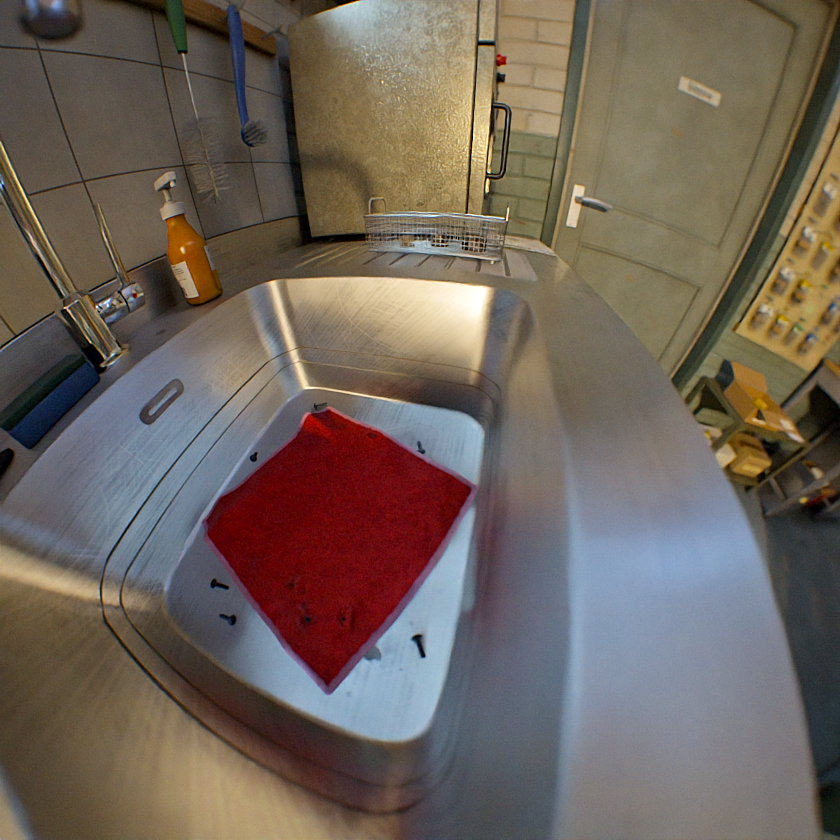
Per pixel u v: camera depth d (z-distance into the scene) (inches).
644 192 22.08
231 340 10.17
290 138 13.40
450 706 4.61
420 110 11.10
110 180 4.36
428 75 9.14
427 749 3.86
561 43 10.72
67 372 3.94
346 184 15.87
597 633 1.97
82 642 2.06
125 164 4.59
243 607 6.98
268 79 8.36
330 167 14.86
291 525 9.52
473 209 16.01
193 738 2.01
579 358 5.87
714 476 3.29
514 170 23.89
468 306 10.35
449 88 9.68
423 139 12.68
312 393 15.67
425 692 5.67
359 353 13.33
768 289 18.88
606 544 2.71
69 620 2.21
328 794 2.11
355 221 18.20
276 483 10.69
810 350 19.48
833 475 15.57
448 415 14.51
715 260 23.24
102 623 3.10
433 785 2.51
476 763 2.20
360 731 4.62
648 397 4.90
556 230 29.74
